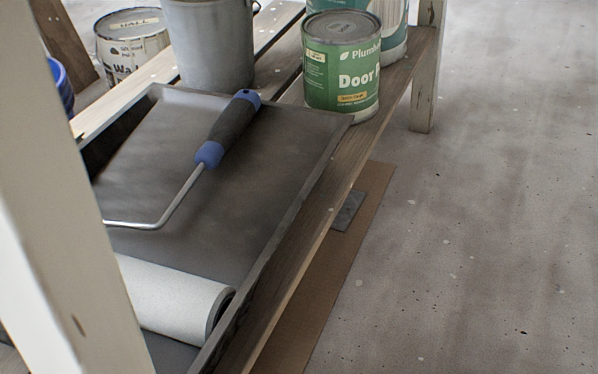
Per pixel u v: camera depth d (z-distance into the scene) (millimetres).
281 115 722
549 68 1373
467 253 914
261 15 1115
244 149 692
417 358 768
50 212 238
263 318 546
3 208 216
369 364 764
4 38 199
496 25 1574
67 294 258
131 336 314
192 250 594
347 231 961
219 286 503
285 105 724
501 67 1387
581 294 839
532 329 796
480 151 1125
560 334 787
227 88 869
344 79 755
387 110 826
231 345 524
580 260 891
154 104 769
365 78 764
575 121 1192
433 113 1179
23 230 226
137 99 752
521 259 899
